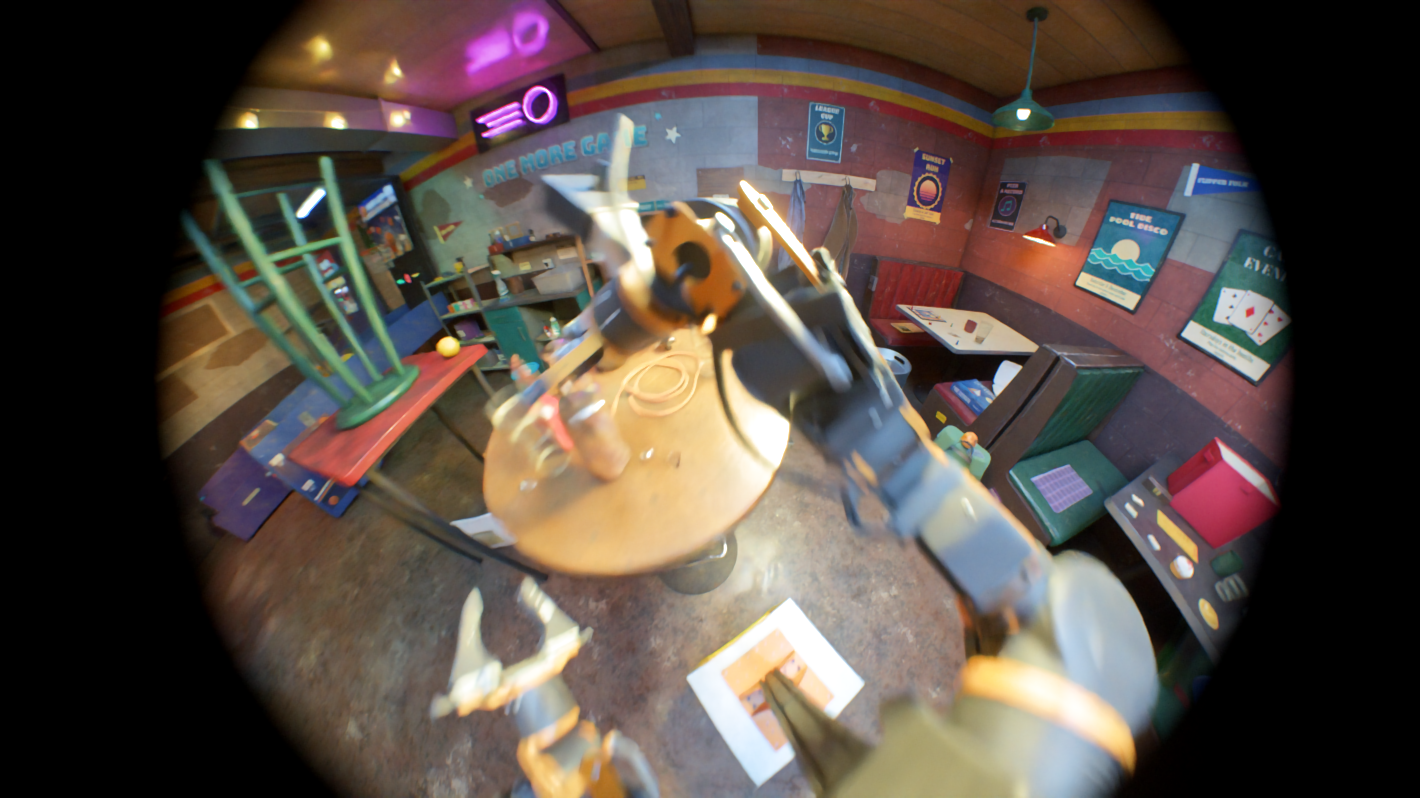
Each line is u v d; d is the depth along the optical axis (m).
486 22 0.457
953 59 0.790
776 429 0.399
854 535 1.107
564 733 0.427
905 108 1.213
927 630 0.684
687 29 0.823
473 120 1.109
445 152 1.208
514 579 0.886
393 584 0.659
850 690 0.373
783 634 0.505
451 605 0.698
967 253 1.845
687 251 0.106
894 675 0.579
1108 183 0.515
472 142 1.226
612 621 0.813
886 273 1.976
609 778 0.079
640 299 0.127
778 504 1.291
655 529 0.271
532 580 0.902
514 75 0.962
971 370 1.968
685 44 0.962
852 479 0.190
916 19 0.592
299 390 0.798
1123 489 0.359
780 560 1.047
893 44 0.855
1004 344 1.248
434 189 1.376
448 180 1.365
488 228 1.717
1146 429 0.501
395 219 1.313
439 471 1.334
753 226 0.104
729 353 0.155
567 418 0.250
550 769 0.068
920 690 0.506
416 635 0.525
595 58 1.027
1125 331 0.621
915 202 1.673
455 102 0.944
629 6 0.665
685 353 0.592
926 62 0.923
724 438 0.387
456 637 0.594
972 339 1.291
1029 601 0.072
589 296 1.940
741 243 0.088
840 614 0.819
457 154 1.251
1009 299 1.475
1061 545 0.746
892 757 0.054
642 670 0.666
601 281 2.139
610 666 0.663
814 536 1.129
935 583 0.836
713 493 0.312
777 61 1.106
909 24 0.646
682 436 0.392
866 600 0.848
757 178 1.662
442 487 1.233
